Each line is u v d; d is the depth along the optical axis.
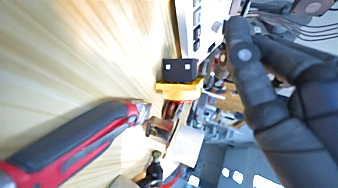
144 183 0.258
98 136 0.100
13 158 0.069
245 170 5.037
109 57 0.118
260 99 0.078
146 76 0.192
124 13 0.119
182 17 0.196
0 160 0.072
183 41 0.241
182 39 0.238
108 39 0.111
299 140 0.066
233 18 0.092
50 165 0.075
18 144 0.077
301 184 0.066
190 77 0.219
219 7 0.239
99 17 0.098
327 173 0.061
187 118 0.827
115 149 0.170
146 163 0.312
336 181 0.060
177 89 0.219
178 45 0.282
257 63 0.082
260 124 0.076
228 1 0.249
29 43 0.068
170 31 0.223
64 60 0.085
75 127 0.091
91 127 0.095
